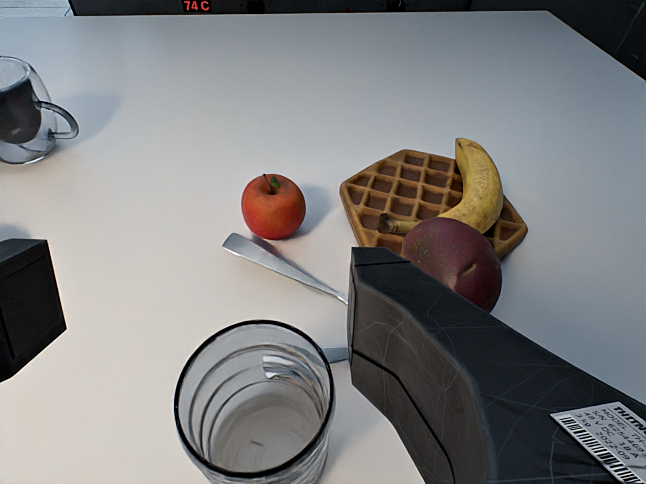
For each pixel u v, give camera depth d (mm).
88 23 707
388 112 555
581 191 460
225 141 494
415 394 67
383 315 74
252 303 342
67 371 296
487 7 1005
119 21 719
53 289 100
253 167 463
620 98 611
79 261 363
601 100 605
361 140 508
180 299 341
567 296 361
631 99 611
